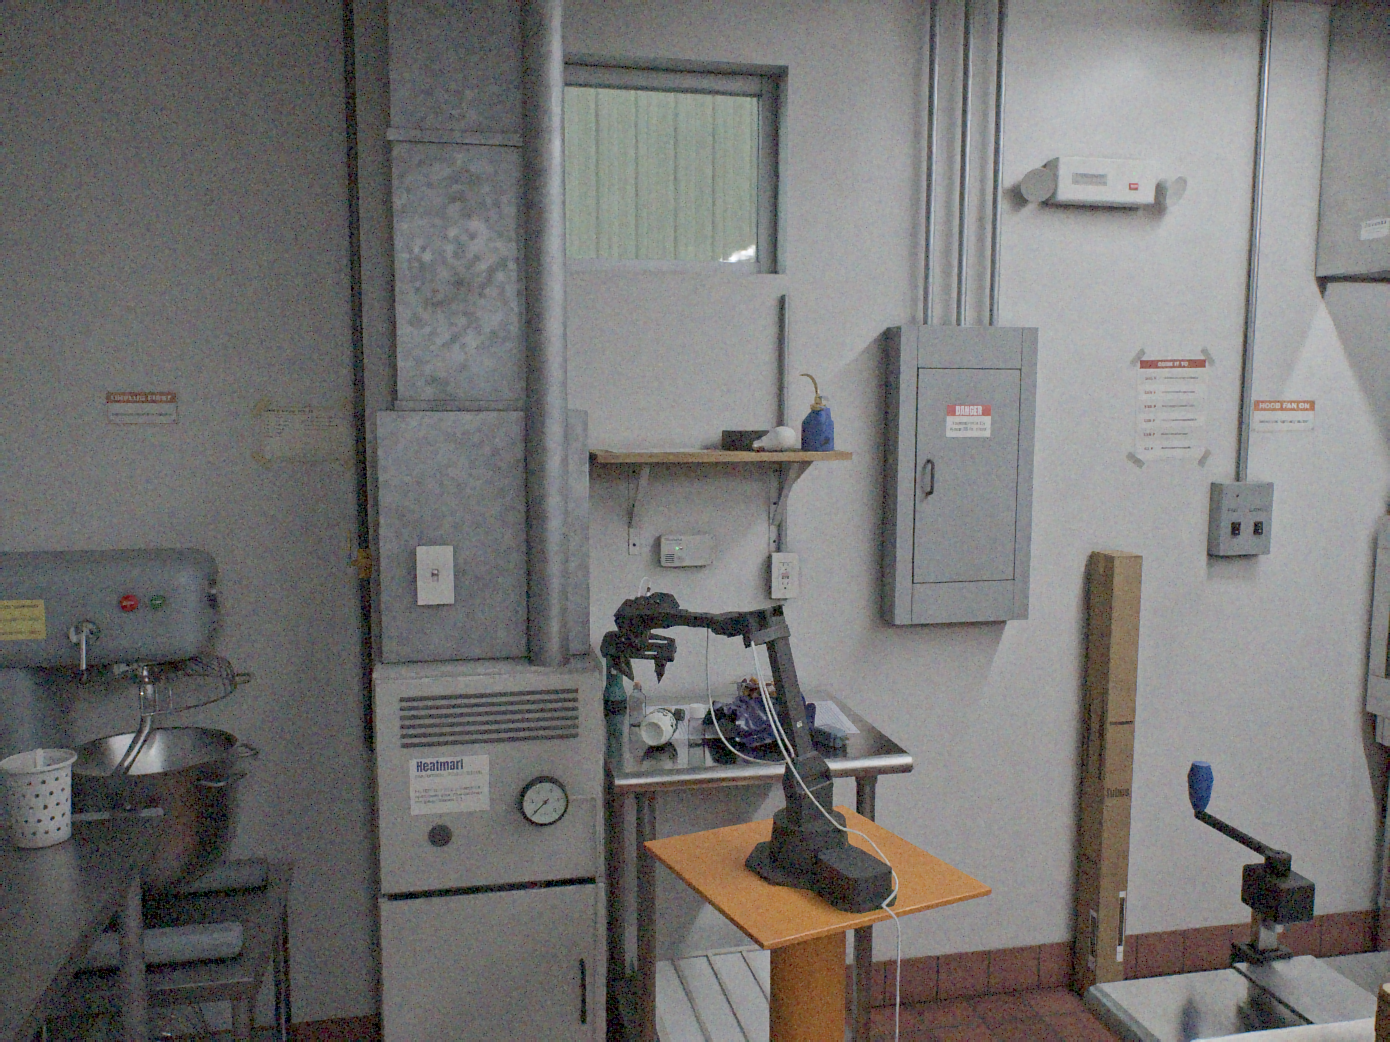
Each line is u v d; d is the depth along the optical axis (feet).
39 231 8.179
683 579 9.442
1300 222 10.269
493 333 7.722
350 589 8.896
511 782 7.366
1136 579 9.854
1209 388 10.260
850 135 9.329
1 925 5.190
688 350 9.244
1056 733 10.317
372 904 9.199
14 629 7.066
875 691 9.906
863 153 9.368
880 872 5.894
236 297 8.497
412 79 7.441
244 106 8.368
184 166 8.328
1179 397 10.206
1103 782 10.020
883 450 9.682
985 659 10.091
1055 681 10.258
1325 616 10.775
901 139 9.421
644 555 9.352
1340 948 11.206
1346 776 11.021
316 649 8.892
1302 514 10.602
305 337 8.628
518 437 7.475
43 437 8.329
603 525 9.255
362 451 7.789
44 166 8.140
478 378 7.734
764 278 9.309
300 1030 9.172
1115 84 9.759
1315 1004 4.640
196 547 8.629
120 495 8.479
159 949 7.249
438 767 7.257
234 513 8.659
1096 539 10.189
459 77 7.500
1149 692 10.470
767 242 9.615
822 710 9.034
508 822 7.391
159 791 7.293
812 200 9.322
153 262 8.355
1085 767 10.299
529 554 7.383
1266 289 10.271
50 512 8.393
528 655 7.645
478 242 7.638
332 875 9.107
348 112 7.539
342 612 8.903
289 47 8.388
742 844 6.717
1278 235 10.238
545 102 7.001
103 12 8.112
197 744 8.255
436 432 7.364
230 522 8.660
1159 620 10.411
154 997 7.019
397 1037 7.366
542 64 6.973
